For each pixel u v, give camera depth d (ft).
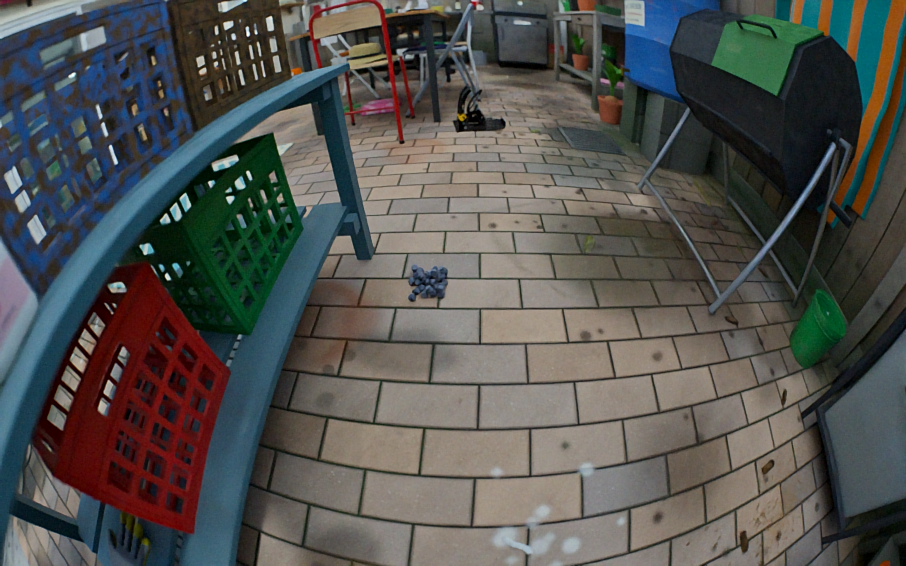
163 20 0.638
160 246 1.339
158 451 0.906
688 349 2.116
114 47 0.458
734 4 1.752
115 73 0.533
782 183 1.412
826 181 1.051
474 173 4.270
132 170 0.816
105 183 1.210
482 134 5.329
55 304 0.367
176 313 1.231
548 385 2.134
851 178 0.864
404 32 11.957
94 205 0.640
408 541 1.457
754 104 1.276
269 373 1.647
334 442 1.953
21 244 0.300
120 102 0.627
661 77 3.406
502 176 4.171
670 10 2.407
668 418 1.761
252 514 1.513
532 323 2.520
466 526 1.510
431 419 2.050
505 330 2.500
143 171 0.883
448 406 2.108
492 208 3.647
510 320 2.561
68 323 0.363
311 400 2.184
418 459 1.855
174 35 0.809
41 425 0.542
